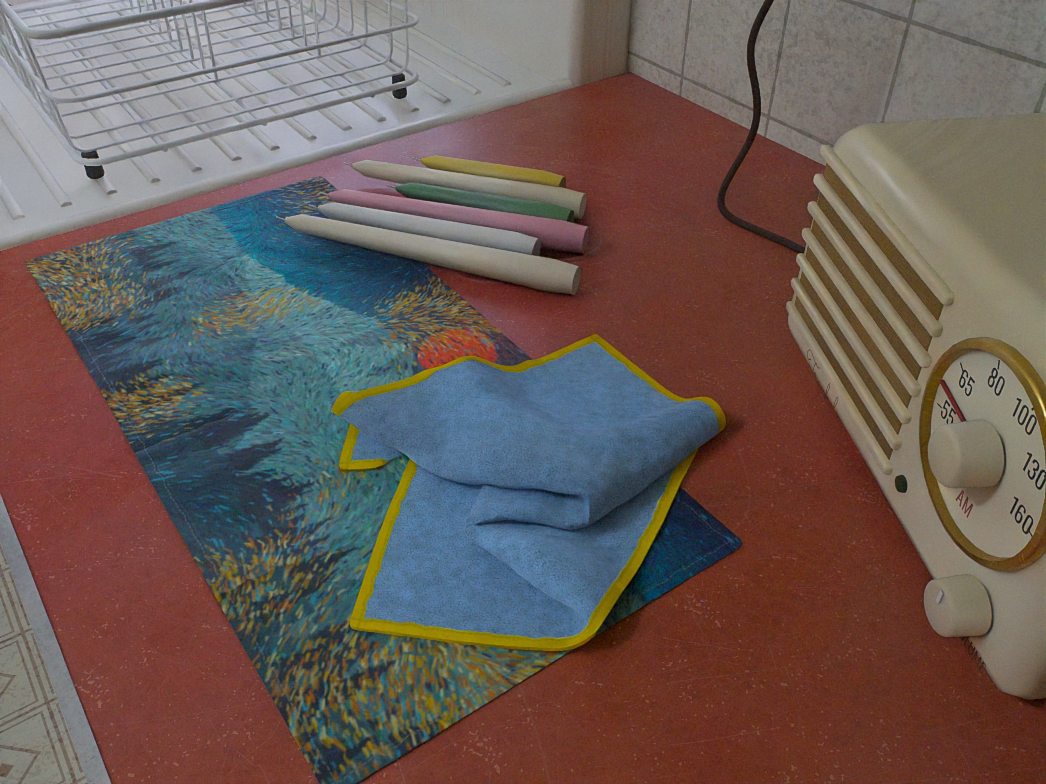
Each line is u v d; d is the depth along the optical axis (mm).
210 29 1031
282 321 602
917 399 423
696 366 567
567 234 650
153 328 596
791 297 623
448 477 478
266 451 510
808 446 514
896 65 682
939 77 658
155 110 868
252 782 368
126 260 658
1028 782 368
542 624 421
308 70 940
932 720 388
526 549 433
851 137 472
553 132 818
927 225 406
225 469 500
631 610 429
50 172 772
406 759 375
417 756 376
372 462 498
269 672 405
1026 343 345
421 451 487
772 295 625
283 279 639
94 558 454
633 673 405
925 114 677
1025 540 352
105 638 420
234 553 455
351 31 938
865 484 491
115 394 547
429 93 896
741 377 559
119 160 738
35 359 574
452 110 844
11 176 768
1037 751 378
